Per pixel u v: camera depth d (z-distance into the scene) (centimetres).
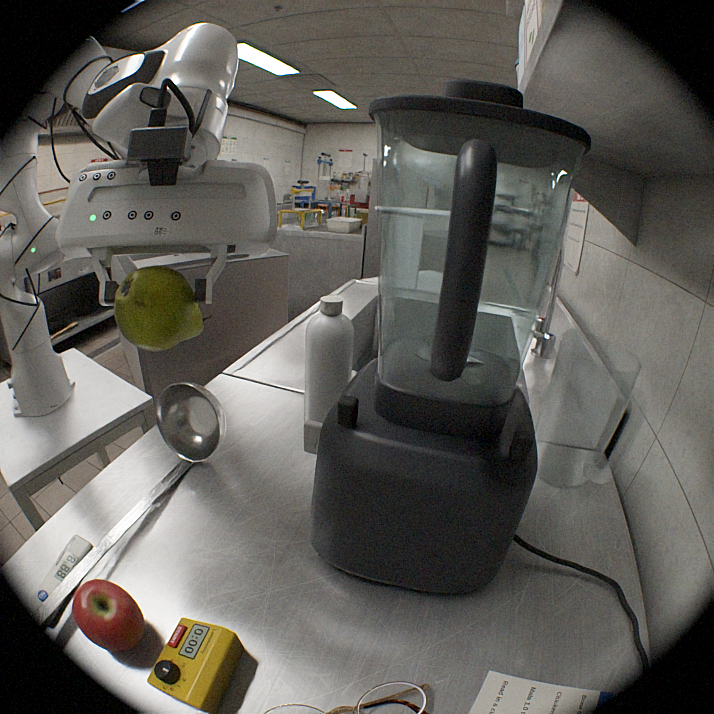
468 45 226.1
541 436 57.6
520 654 24.4
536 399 70.0
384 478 27.1
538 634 26.2
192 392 48.1
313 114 611.7
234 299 165.5
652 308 47.7
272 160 636.6
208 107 25.7
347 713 19.5
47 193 237.6
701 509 25.4
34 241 46.8
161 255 255.9
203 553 33.3
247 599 29.3
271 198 29.1
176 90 19.4
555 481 47.5
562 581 32.0
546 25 14.5
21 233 44.3
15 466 42.1
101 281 24.6
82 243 23.2
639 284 53.2
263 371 71.8
